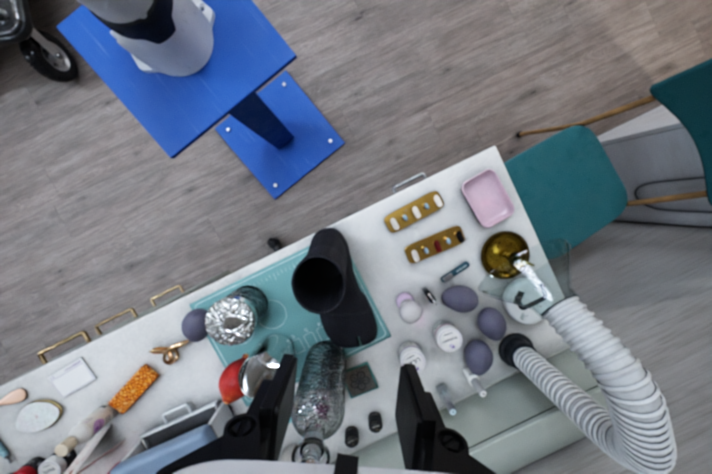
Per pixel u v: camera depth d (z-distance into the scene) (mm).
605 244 1137
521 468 539
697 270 796
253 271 622
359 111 1350
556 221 947
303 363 637
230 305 523
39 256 1348
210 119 563
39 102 1303
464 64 1351
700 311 675
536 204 942
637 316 743
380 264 629
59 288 1361
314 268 556
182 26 479
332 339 601
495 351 651
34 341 1373
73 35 545
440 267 634
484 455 532
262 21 554
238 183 1355
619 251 1049
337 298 419
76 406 629
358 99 1346
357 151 1362
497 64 1356
